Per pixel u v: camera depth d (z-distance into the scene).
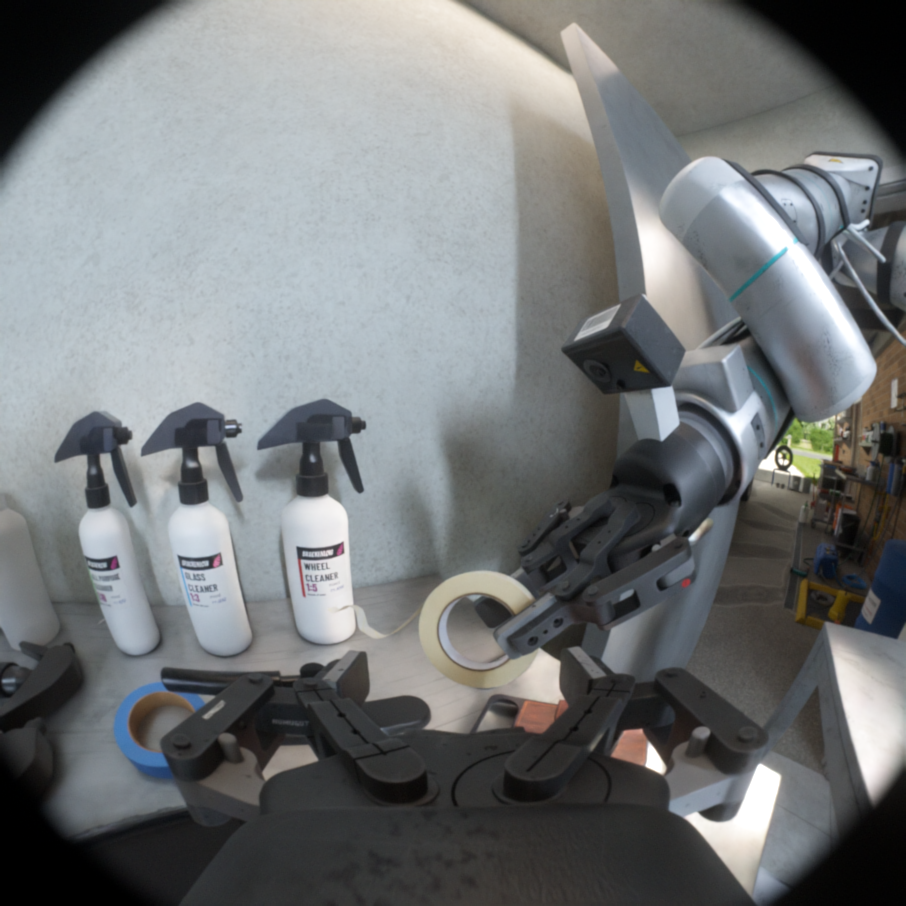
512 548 0.640
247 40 0.171
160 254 0.258
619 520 0.183
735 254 0.145
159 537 0.323
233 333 0.348
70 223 0.150
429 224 0.456
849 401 0.110
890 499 1.161
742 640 1.308
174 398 0.319
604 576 0.174
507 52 0.429
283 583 0.427
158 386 0.303
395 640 0.369
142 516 0.306
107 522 0.205
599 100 0.273
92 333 0.223
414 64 0.340
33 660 0.111
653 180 0.353
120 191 0.180
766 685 0.876
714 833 0.075
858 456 2.347
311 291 0.391
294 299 0.381
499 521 0.612
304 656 0.314
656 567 0.141
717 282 0.187
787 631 1.197
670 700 0.069
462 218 0.482
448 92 0.399
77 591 0.232
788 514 3.603
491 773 0.052
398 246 0.439
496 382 0.565
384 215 0.417
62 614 0.191
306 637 0.341
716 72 0.337
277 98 0.254
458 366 0.523
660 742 0.065
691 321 0.426
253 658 0.289
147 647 0.224
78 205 0.148
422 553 0.539
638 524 0.181
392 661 0.330
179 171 0.225
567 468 0.689
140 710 0.140
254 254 0.337
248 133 0.259
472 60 0.394
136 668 0.192
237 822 0.091
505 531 0.624
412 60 0.334
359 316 0.432
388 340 0.459
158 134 0.177
